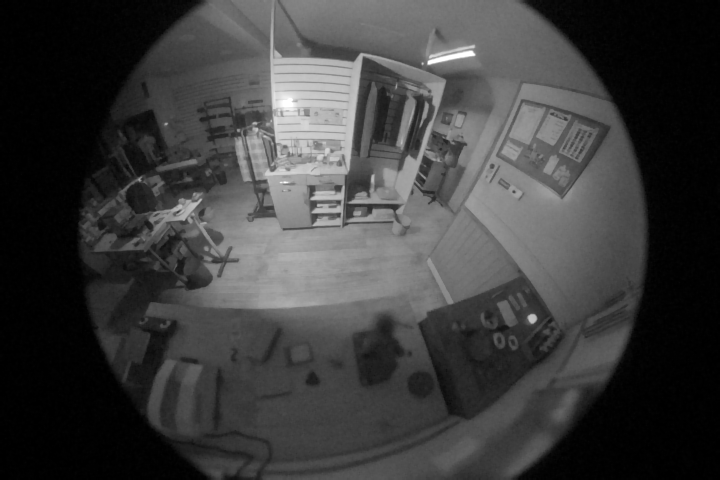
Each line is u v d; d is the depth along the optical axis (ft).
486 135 7.003
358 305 2.281
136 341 0.789
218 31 2.650
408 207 9.934
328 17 3.296
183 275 4.266
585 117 1.013
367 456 0.819
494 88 5.485
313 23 3.685
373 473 0.608
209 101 7.695
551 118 1.620
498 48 2.797
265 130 5.999
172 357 1.073
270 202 7.230
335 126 5.702
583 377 0.459
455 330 1.836
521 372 1.328
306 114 5.094
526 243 2.690
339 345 1.829
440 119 10.424
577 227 1.585
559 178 1.808
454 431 0.925
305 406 1.228
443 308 2.087
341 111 5.268
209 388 0.954
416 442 0.923
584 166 1.293
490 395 1.179
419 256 6.983
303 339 1.804
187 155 9.584
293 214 6.299
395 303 2.378
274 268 5.472
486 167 3.497
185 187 8.159
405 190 7.363
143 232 2.496
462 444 0.680
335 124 5.607
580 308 1.414
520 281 2.624
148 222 2.512
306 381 1.428
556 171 1.835
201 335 1.442
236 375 1.267
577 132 1.244
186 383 0.765
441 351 1.683
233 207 7.617
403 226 7.163
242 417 0.946
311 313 2.081
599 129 0.868
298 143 5.765
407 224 7.813
